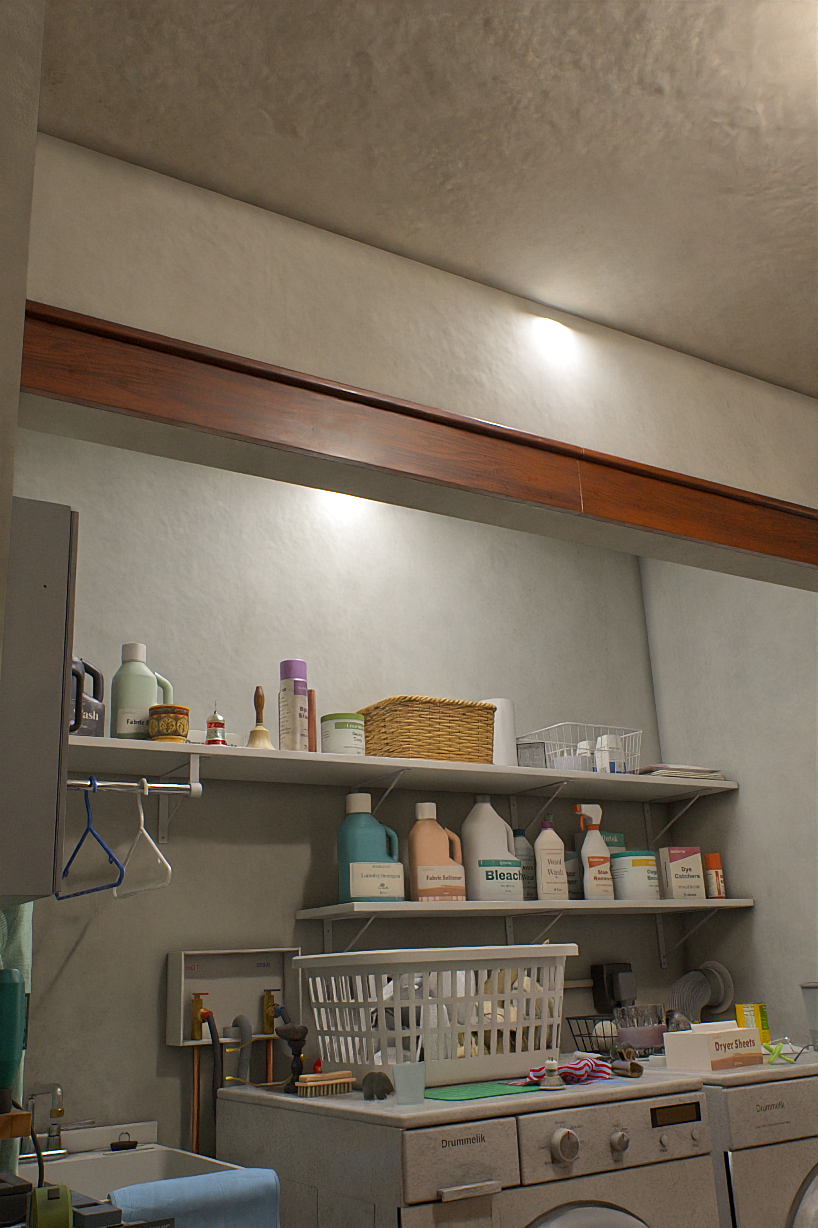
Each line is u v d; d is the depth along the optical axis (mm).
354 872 2648
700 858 3228
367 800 2732
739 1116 2144
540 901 2821
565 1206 1909
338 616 3097
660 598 3705
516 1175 1863
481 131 1954
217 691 2837
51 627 1182
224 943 2663
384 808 3003
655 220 2211
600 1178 1954
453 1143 1818
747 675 3351
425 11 1705
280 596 3015
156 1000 2540
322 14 1701
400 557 3271
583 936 3239
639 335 2614
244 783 2806
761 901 3205
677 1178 2042
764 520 2651
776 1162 2166
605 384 2514
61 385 1773
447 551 3373
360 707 3052
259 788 2824
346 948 2718
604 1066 2194
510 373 2359
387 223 2182
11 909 2191
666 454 2559
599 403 2485
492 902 2742
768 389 2849
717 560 2646
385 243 2242
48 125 1894
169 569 2861
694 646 3549
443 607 3304
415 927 2951
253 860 2761
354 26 1726
